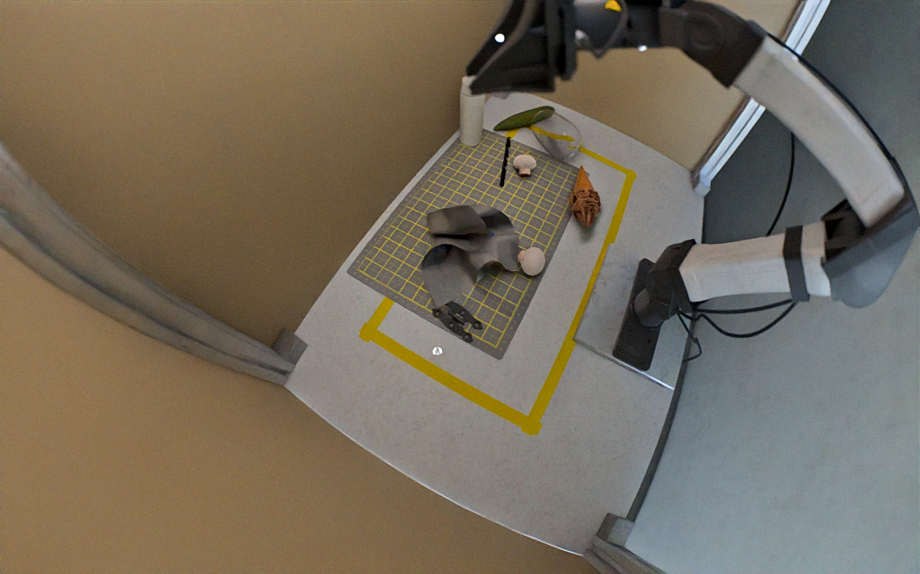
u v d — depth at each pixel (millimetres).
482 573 190
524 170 596
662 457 1068
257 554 85
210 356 269
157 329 191
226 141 222
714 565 472
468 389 451
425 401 442
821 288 178
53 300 73
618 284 509
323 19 233
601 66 588
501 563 226
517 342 482
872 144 82
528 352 476
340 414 427
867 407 268
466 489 392
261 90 226
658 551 726
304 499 166
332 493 204
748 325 900
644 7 177
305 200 372
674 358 457
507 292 513
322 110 316
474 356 472
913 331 178
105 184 121
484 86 259
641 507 991
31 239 55
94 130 91
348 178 432
